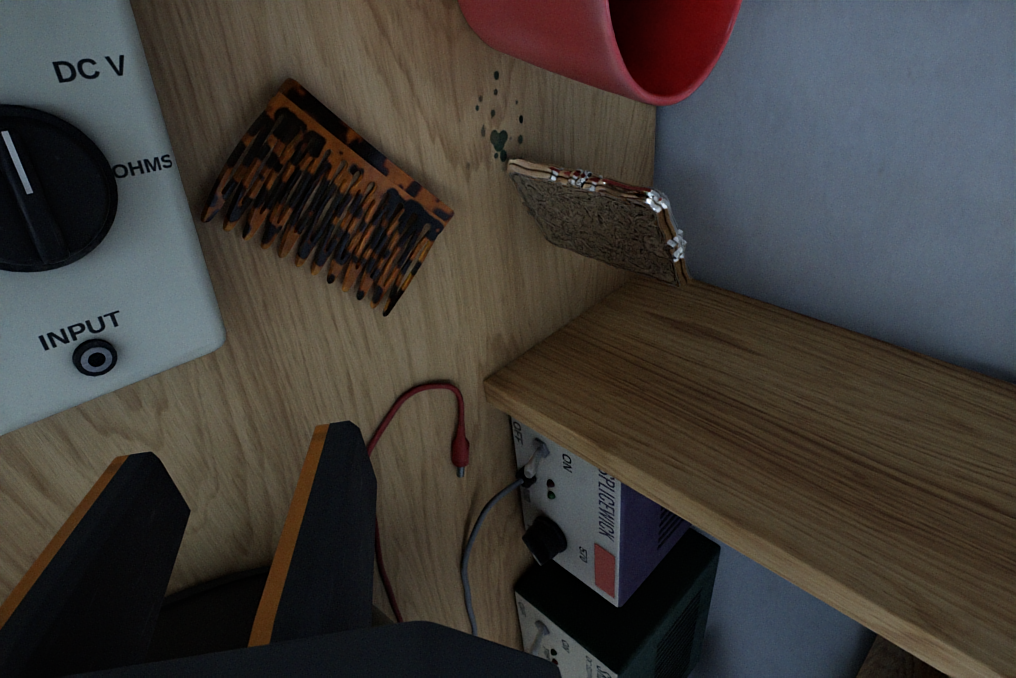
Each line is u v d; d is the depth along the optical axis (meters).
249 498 0.288
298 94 0.225
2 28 0.147
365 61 0.252
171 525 0.128
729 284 0.465
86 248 0.173
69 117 0.163
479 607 0.487
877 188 0.358
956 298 0.356
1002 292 0.337
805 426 0.327
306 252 0.259
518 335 0.395
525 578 0.515
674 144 0.440
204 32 0.205
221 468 0.272
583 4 0.210
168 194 0.189
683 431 0.333
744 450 0.317
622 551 0.395
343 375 0.303
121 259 0.185
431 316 0.333
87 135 0.168
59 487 0.224
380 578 0.382
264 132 0.224
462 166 0.310
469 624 0.485
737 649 0.689
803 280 0.420
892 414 0.329
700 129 0.420
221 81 0.215
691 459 0.316
